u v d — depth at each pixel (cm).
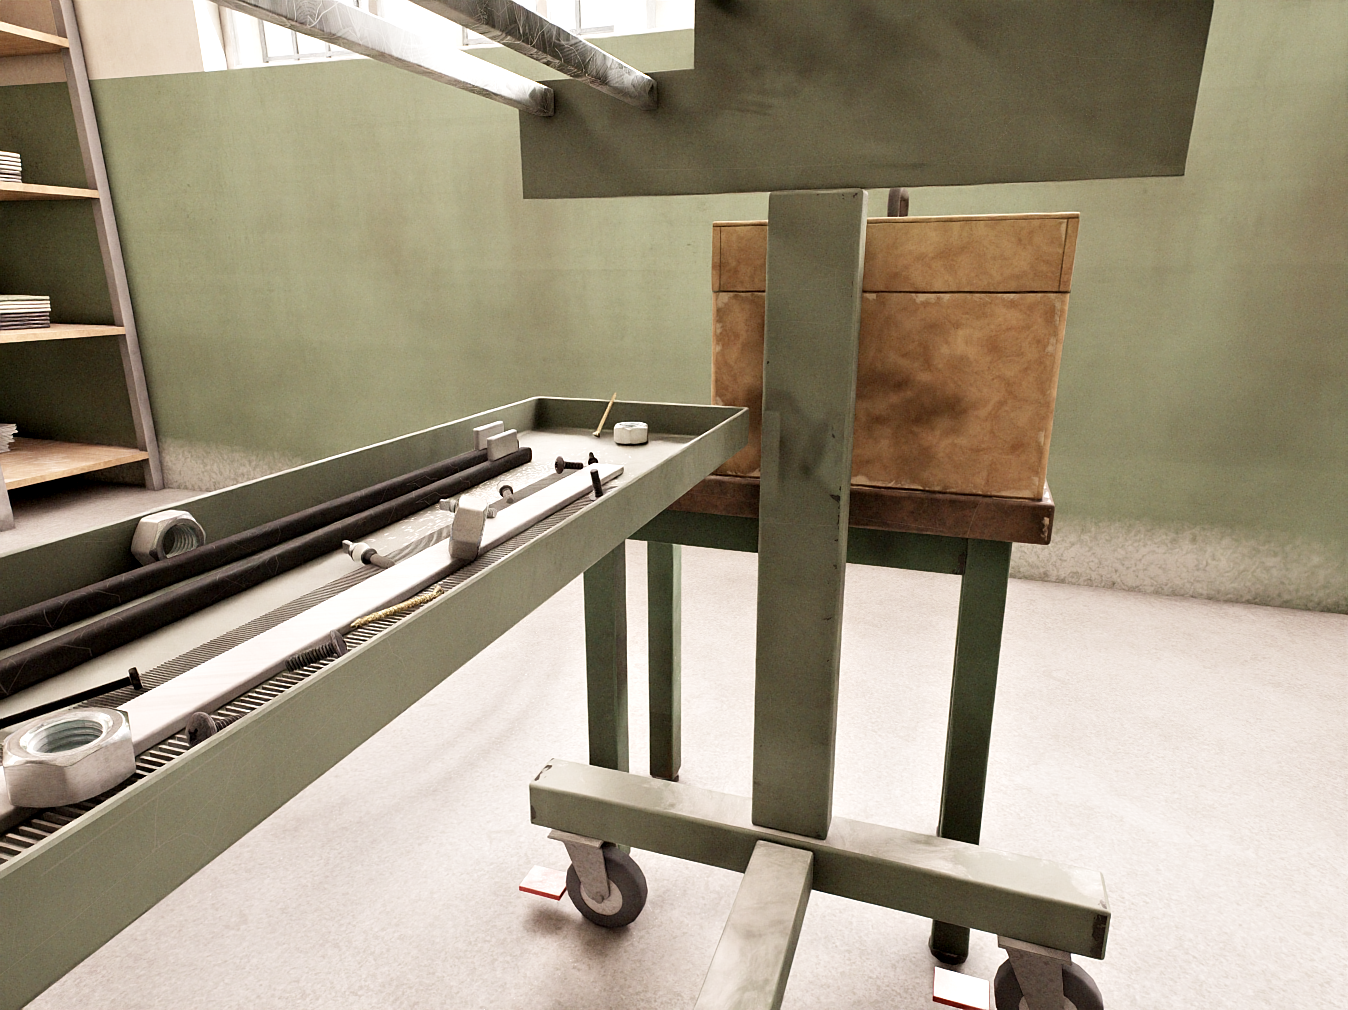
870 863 84.9
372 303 254.3
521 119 78.7
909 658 170.1
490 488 61.8
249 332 272.3
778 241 72.9
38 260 293.6
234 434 285.8
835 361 74.0
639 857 113.3
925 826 119.5
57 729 26.2
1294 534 190.7
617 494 49.0
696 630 183.2
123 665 34.7
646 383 232.0
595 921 101.0
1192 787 128.7
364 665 29.0
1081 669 165.6
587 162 77.7
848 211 70.4
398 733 143.5
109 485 306.2
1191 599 200.0
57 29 259.9
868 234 76.9
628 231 222.4
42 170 282.4
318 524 52.1
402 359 256.0
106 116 268.1
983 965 96.2
